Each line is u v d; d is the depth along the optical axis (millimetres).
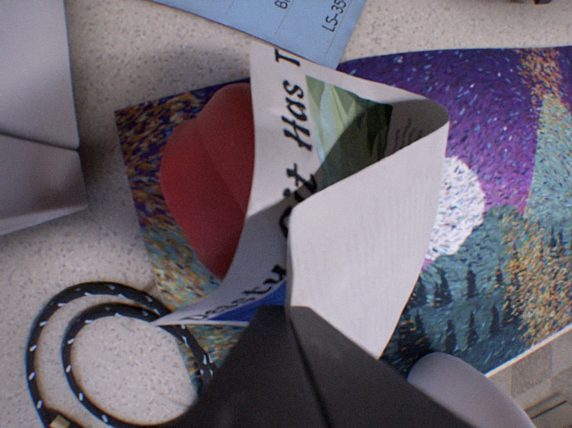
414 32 184
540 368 1356
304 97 117
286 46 171
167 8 163
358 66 180
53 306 161
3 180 84
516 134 199
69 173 133
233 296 99
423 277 195
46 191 110
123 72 163
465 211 196
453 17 187
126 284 172
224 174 110
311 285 105
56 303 161
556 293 216
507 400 129
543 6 197
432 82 187
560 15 200
